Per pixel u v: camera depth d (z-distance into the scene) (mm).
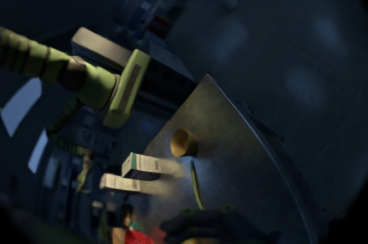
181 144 288
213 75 1691
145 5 4860
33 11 651
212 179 186
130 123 4421
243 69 1283
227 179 164
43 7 800
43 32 1099
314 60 602
